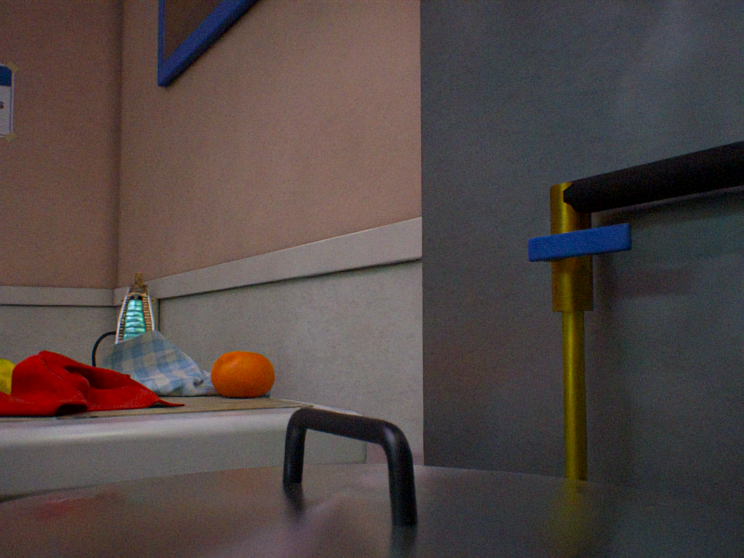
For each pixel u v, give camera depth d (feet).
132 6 6.566
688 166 1.643
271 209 3.928
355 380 3.147
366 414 3.064
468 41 2.519
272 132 3.950
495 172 2.381
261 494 1.154
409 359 2.819
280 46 3.901
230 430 2.178
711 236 1.736
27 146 6.427
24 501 1.316
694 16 1.794
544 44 2.216
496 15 2.402
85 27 6.719
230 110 4.477
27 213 6.395
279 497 1.126
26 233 6.381
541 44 2.226
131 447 2.039
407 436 2.813
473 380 2.438
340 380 3.254
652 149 1.882
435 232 2.639
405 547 0.878
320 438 2.308
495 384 2.347
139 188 6.165
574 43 2.116
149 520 1.014
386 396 2.943
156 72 5.854
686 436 1.774
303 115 3.646
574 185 1.929
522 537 0.925
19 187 6.377
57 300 6.438
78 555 0.868
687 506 1.252
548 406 2.153
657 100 1.874
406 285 2.852
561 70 2.154
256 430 2.214
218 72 4.674
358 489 1.179
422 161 2.720
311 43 3.600
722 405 1.699
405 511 0.969
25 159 6.413
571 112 2.116
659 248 1.855
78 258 6.569
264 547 0.880
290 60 3.792
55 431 1.966
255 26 4.195
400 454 0.984
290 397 3.663
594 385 2.013
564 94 2.141
